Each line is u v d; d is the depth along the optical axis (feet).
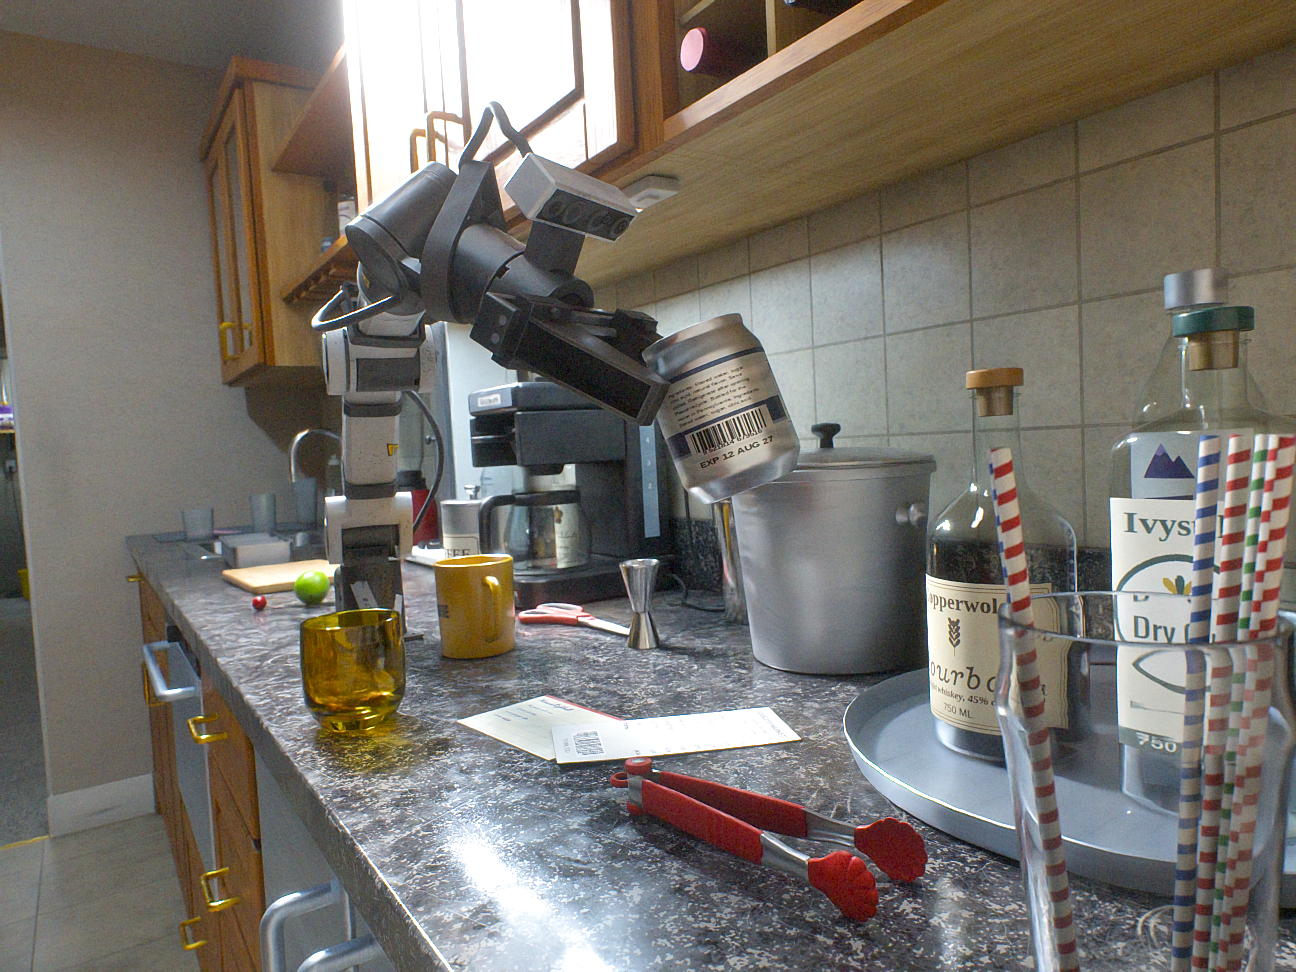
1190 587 1.397
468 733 2.125
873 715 2.067
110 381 8.952
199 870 5.137
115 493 8.992
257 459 9.750
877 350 3.053
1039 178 2.506
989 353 2.683
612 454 3.816
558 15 2.711
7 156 8.451
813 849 1.442
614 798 1.690
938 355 2.840
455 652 2.888
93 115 8.837
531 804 1.682
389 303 1.772
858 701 2.030
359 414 2.753
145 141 9.095
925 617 2.915
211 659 3.199
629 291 4.365
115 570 9.004
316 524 9.198
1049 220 2.490
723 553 3.197
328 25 8.625
